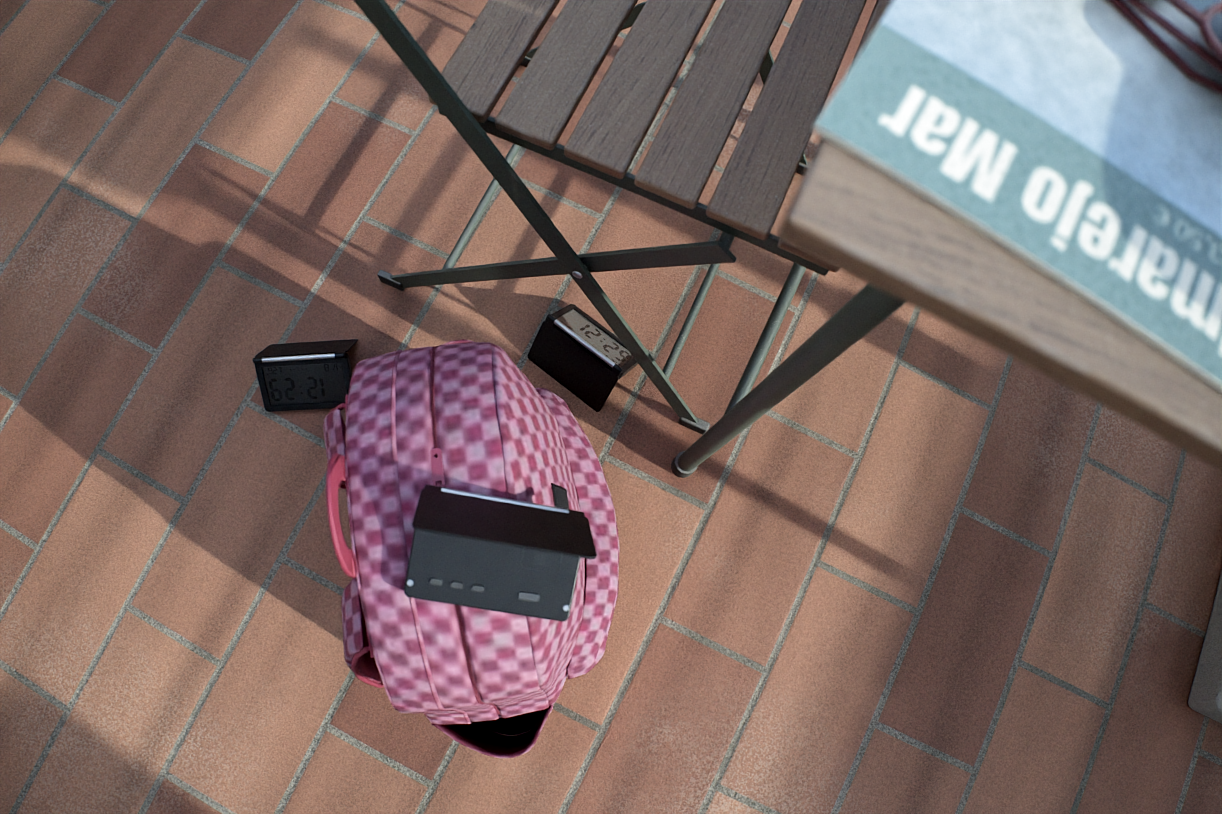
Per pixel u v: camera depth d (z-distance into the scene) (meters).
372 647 0.565
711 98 0.606
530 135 0.595
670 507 0.980
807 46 0.622
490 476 0.570
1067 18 0.292
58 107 1.105
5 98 1.109
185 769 0.887
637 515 0.977
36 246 1.048
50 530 0.951
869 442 1.007
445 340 1.026
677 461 0.965
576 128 0.596
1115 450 1.013
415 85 1.122
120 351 1.012
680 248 0.635
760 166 0.592
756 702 0.925
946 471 1.000
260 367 0.960
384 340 1.024
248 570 0.948
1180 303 0.261
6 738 0.887
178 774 0.885
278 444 0.987
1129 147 0.277
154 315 1.026
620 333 0.828
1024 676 0.937
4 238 1.050
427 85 0.556
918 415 1.018
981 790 0.902
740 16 0.627
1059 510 0.991
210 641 0.925
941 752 0.913
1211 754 0.914
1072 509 0.992
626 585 0.956
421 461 0.570
